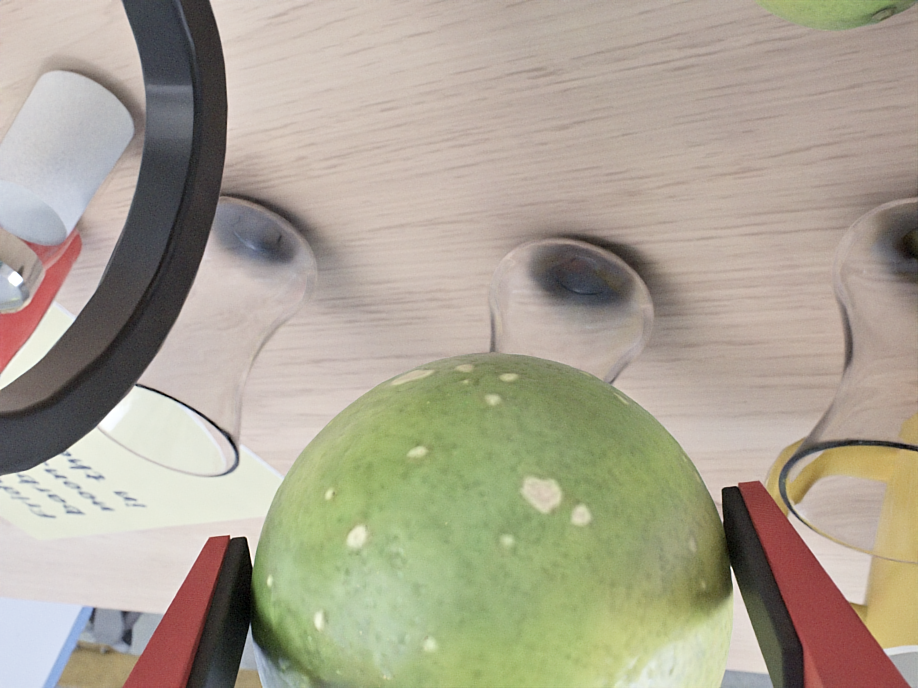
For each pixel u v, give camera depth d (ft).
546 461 0.444
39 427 0.864
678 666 0.448
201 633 0.461
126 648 10.978
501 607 0.423
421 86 1.343
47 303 1.743
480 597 0.424
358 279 1.674
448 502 0.435
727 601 0.477
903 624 1.310
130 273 0.973
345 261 1.650
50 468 2.571
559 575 0.429
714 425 1.683
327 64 1.362
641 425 0.479
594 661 0.428
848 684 0.388
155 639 0.455
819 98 1.186
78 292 1.949
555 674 0.425
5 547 3.114
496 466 0.441
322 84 1.390
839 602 0.427
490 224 1.493
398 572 0.430
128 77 1.488
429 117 1.378
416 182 1.474
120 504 2.608
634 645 0.435
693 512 0.468
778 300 1.437
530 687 0.423
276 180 1.557
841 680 0.390
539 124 1.332
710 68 1.198
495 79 1.300
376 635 0.430
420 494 0.439
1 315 1.666
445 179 1.453
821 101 1.188
